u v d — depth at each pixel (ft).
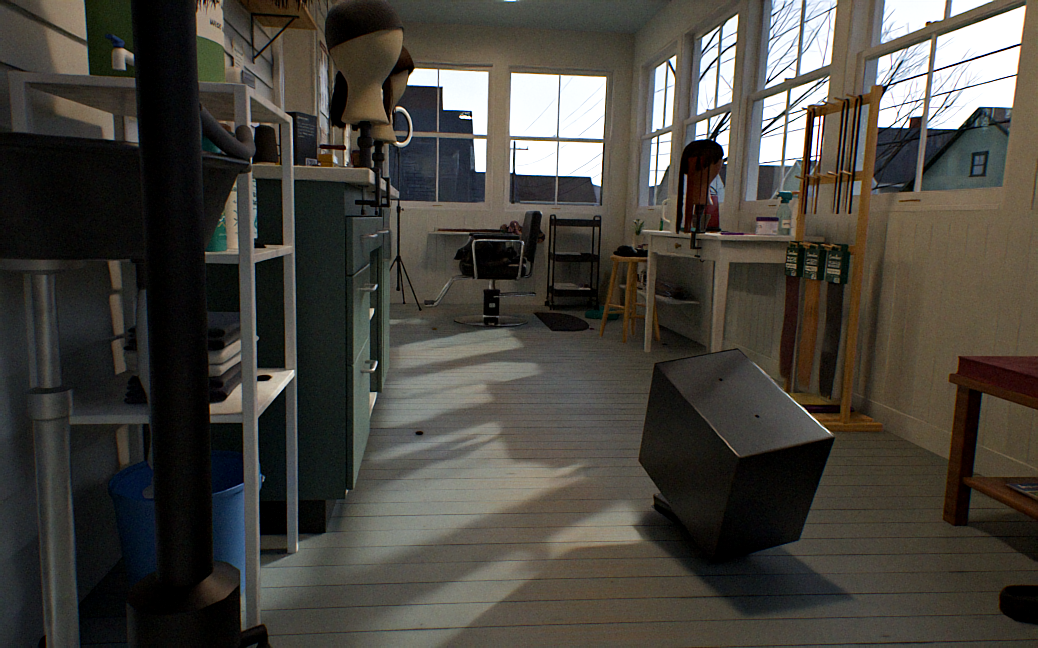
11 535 3.873
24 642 4.022
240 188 3.804
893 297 8.874
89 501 4.768
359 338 5.925
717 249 10.381
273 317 5.366
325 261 5.347
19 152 2.385
